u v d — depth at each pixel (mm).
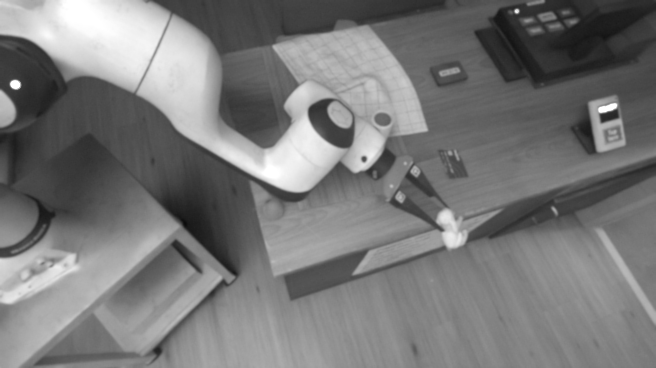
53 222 779
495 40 1095
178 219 1653
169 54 412
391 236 839
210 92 457
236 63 1018
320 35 1075
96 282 823
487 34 1103
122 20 387
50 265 798
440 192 892
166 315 1368
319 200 861
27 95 372
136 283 1313
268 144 919
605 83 1067
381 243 841
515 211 1246
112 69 405
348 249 821
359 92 995
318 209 856
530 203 1190
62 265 826
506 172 926
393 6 2324
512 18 1081
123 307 1278
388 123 815
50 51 385
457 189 898
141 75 413
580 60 1028
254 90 984
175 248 1397
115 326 1343
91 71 413
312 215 849
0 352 756
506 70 1031
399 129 954
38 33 377
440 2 2425
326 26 2297
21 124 393
